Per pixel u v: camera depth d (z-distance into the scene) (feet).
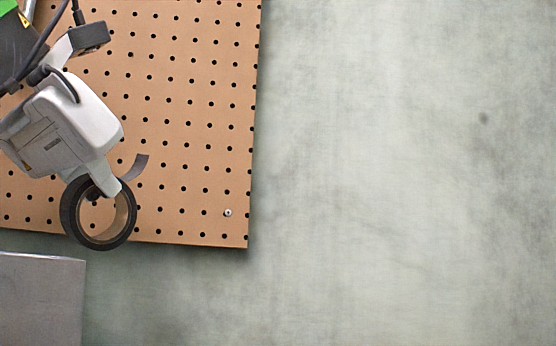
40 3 2.534
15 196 2.365
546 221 2.799
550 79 2.952
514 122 2.871
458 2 2.947
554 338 2.691
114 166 2.455
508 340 2.654
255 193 2.606
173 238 2.437
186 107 2.550
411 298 2.622
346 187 2.674
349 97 2.757
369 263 2.624
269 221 2.592
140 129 2.502
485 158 2.809
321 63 2.767
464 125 2.823
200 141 2.532
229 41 2.636
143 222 2.430
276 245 2.576
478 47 2.916
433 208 2.719
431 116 2.804
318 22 2.804
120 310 2.420
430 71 2.848
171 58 2.580
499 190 2.789
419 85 2.824
